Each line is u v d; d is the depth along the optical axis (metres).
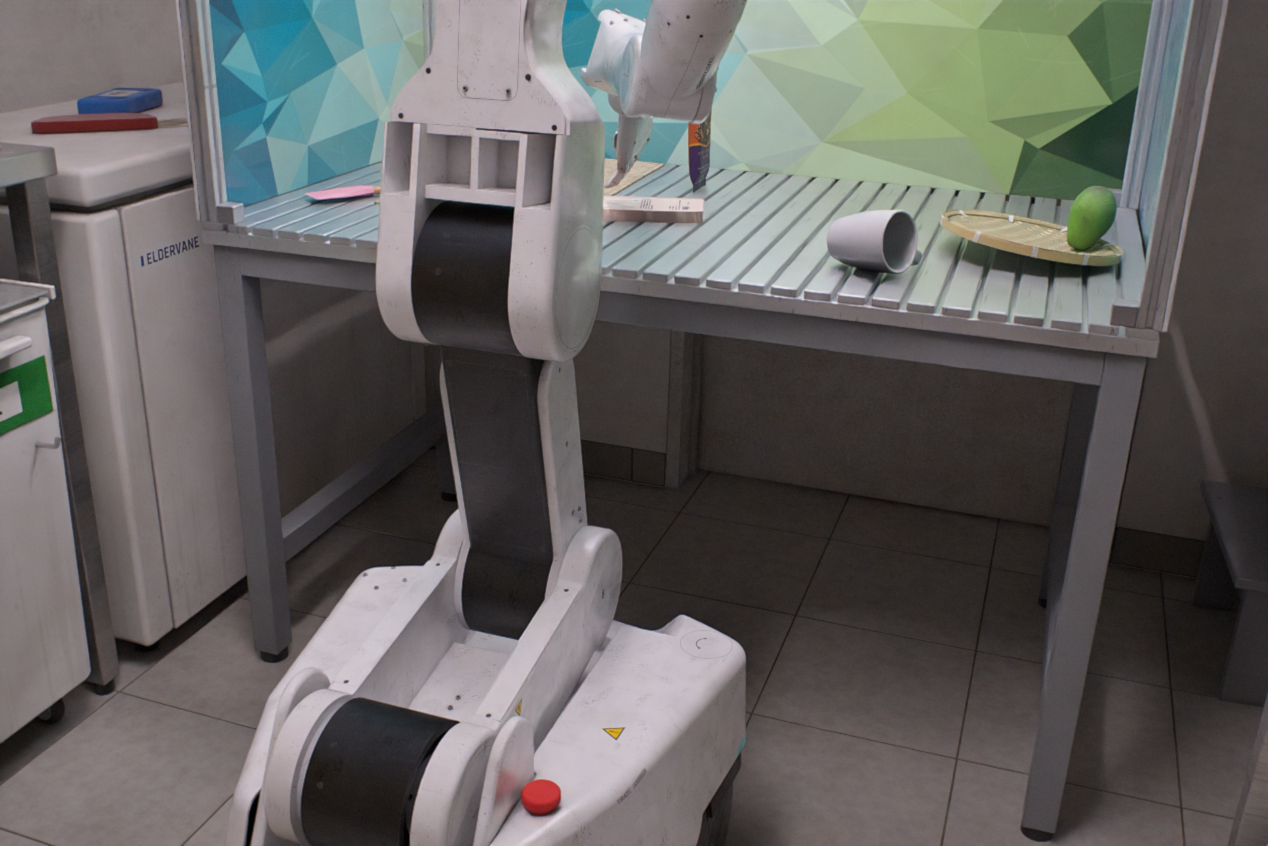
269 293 2.259
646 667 1.487
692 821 1.426
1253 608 2.028
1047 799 1.737
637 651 1.519
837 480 2.814
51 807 1.779
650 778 1.332
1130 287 1.638
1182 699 2.103
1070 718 1.682
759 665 2.174
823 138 2.262
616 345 2.762
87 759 1.883
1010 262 1.743
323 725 1.239
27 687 1.809
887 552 2.576
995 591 2.434
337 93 2.158
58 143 1.975
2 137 2.018
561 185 1.204
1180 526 2.478
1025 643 2.259
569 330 1.282
